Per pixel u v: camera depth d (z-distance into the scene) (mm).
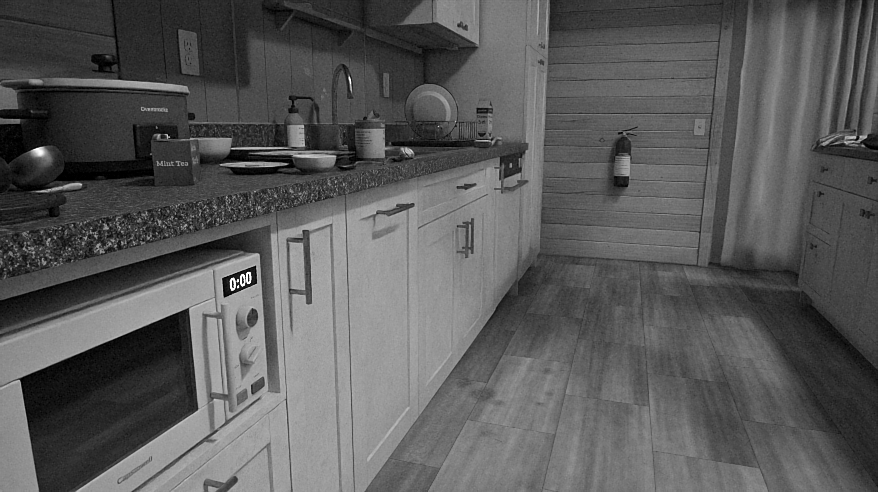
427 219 1741
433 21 2449
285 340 1032
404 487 1608
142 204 708
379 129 1425
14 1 1108
